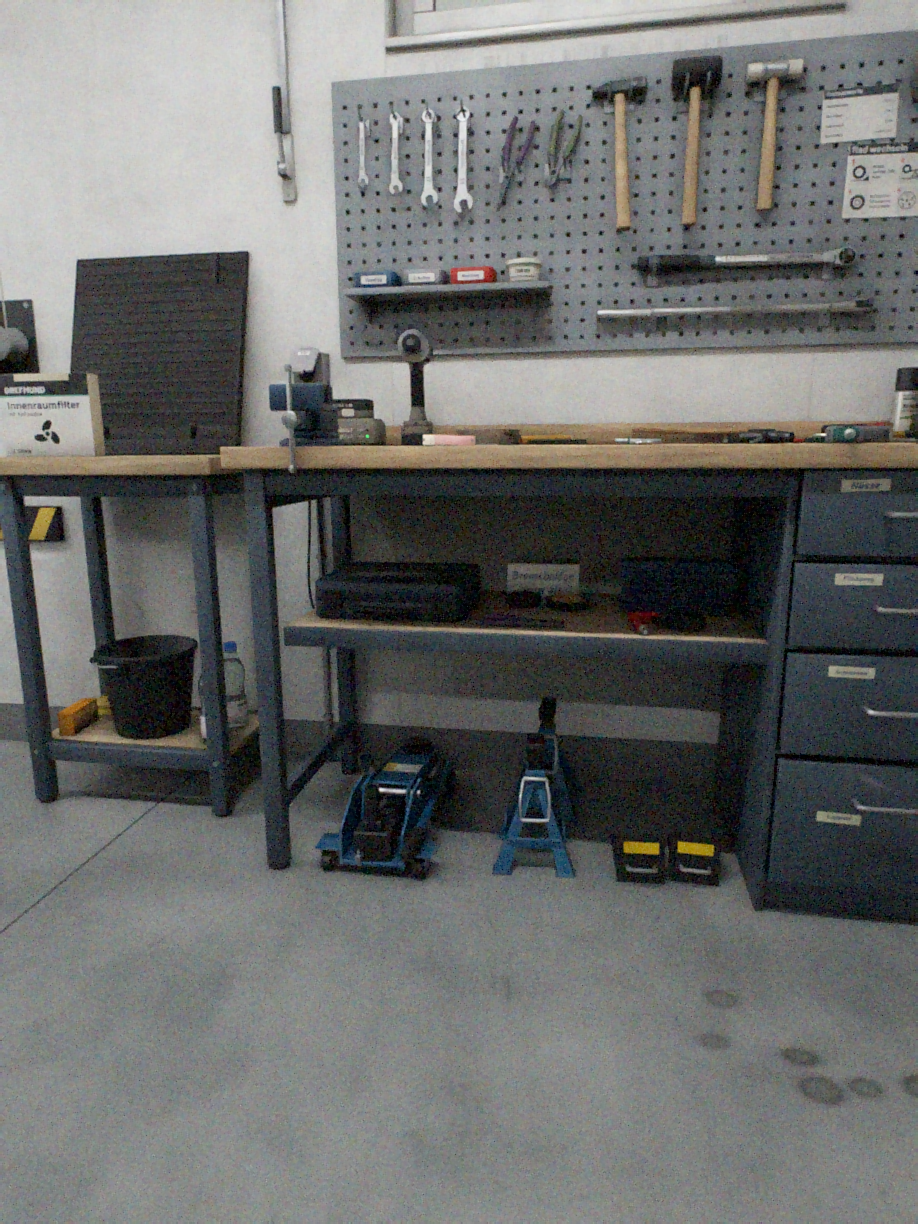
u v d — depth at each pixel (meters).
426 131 1.814
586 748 2.105
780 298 1.787
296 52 1.870
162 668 1.943
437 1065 1.145
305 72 1.876
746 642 1.469
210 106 1.930
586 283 1.852
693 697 2.026
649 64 1.736
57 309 2.108
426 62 1.826
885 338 1.767
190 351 1.981
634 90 1.727
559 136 1.797
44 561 2.274
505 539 2.026
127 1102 1.084
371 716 2.196
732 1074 1.125
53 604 2.298
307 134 1.905
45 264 2.088
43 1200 0.943
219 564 2.180
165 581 2.220
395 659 2.148
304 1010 1.258
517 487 1.427
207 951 1.406
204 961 1.379
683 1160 0.991
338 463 1.437
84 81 1.971
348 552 2.037
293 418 1.405
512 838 1.657
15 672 2.370
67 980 1.332
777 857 1.465
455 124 1.830
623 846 1.624
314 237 1.952
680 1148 1.008
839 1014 1.242
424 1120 1.052
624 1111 1.064
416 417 1.819
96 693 2.336
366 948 1.412
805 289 1.774
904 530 1.310
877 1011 1.248
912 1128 1.035
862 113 1.684
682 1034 1.202
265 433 2.079
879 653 1.847
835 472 1.310
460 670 2.122
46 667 2.347
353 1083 1.113
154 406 1.993
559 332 1.885
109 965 1.370
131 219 2.023
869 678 1.369
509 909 1.528
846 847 1.439
